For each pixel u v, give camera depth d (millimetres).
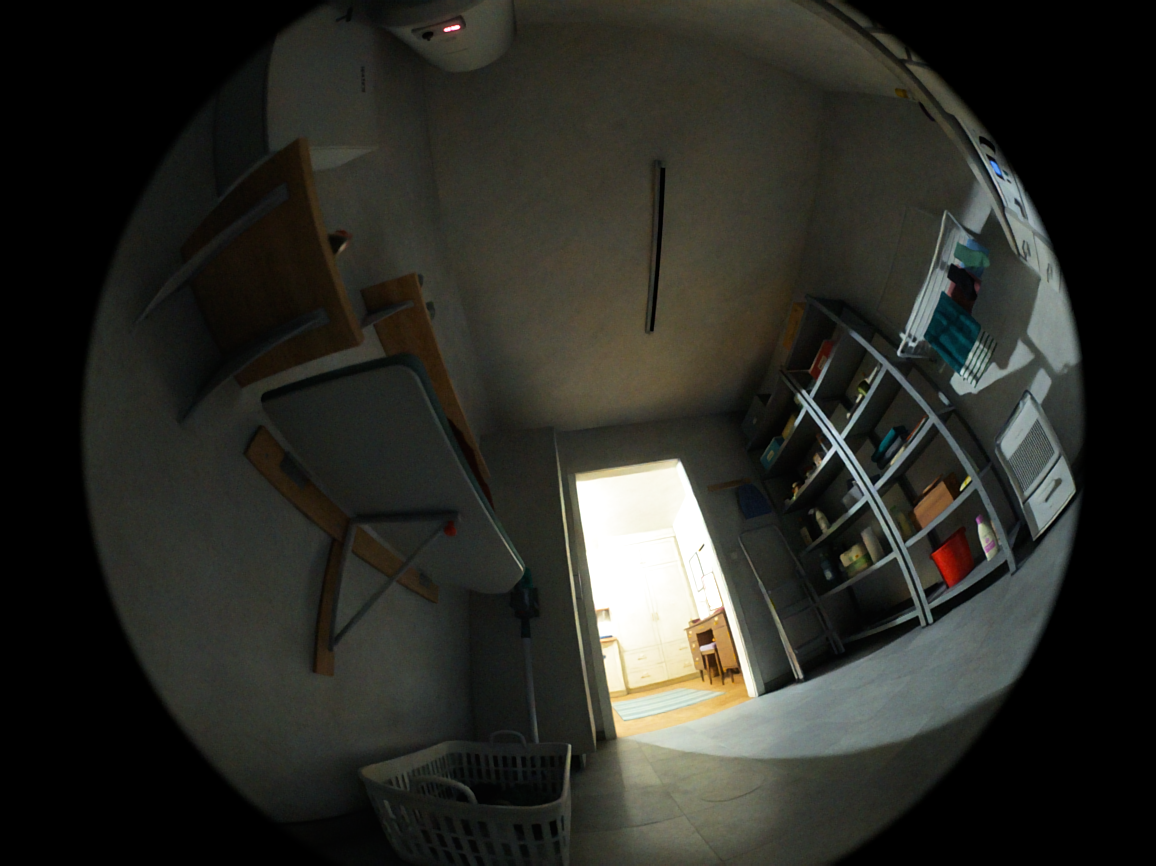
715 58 728
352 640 485
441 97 856
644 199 1508
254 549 299
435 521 610
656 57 779
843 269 1434
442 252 1466
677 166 1347
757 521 2144
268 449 370
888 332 1206
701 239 1717
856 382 1572
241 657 168
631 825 287
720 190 1456
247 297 223
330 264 249
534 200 1453
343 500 556
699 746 771
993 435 514
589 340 2222
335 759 211
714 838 156
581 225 1605
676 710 1600
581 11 457
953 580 555
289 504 422
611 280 1899
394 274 939
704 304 2091
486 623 1246
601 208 1536
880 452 1182
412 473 515
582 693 1019
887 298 1141
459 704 856
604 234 1662
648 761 741
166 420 139
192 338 182
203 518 198
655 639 3609
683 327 2225
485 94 907
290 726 175
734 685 1857
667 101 1020
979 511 580
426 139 1001
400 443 456
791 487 2325
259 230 172
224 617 175
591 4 389
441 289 1473
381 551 709
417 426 435
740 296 2054
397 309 769
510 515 1665
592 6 408
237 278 196
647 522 4609
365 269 738
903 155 505
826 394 1683
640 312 2099
